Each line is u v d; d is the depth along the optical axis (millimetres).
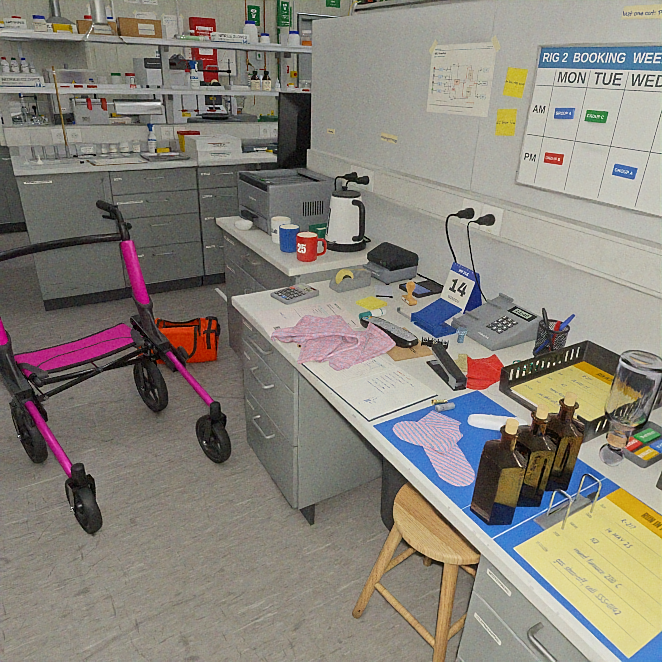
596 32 1291
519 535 899
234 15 5729
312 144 2610
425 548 1236
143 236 3439
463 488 999
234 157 3529
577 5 1318
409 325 1649
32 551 1714
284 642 1474
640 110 1231
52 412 2404
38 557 1694
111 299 3565
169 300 3607
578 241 1395
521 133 1542
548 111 1441
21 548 1722
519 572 834
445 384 1340
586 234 1370
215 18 5645
